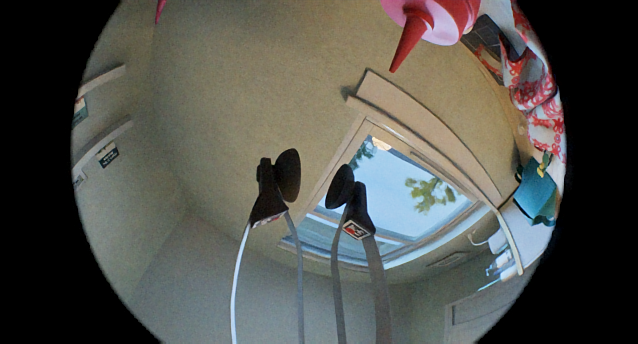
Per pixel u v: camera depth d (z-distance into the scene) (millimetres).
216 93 373
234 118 409
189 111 441
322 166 432
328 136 376
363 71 273
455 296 588
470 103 225
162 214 775
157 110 506
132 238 325
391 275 1047
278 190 84
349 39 242
